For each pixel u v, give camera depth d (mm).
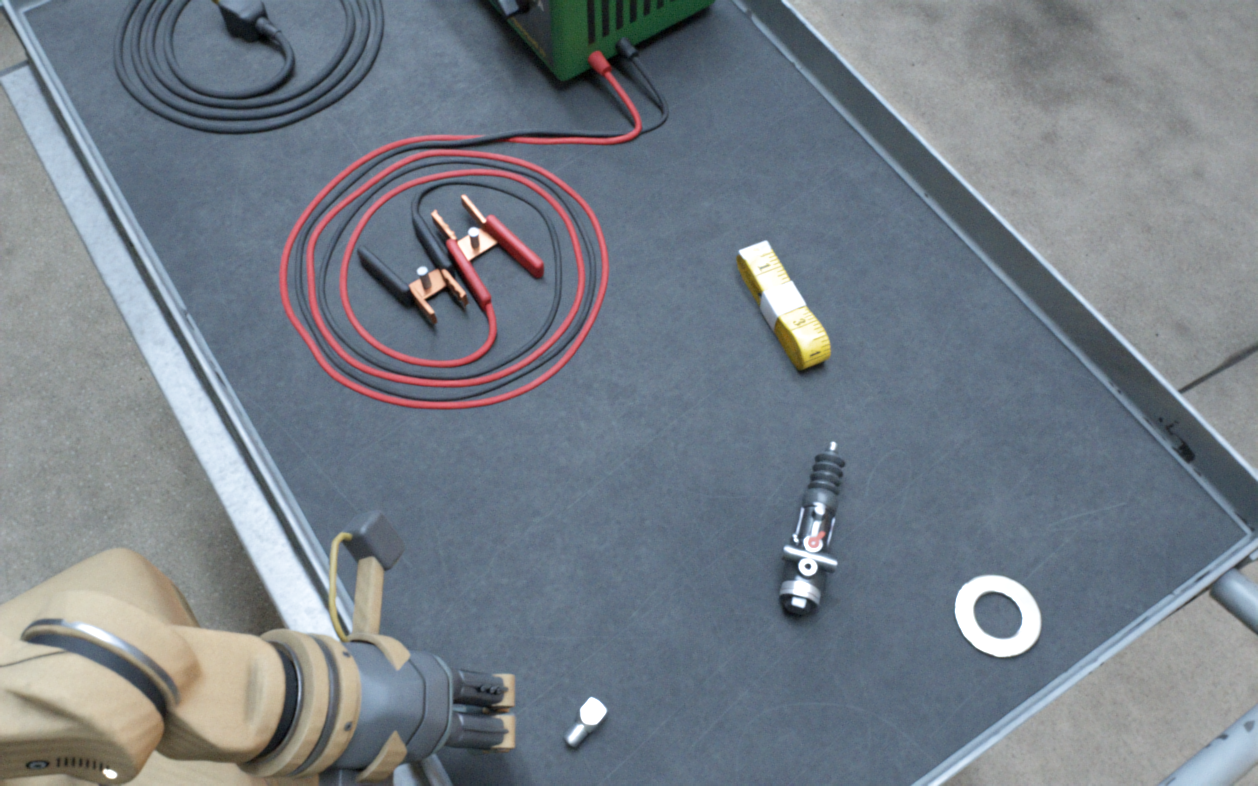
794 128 831
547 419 717
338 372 732
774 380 732
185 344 754
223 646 432
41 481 1609
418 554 674
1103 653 623
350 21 871
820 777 616
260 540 692
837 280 768
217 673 426
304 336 742
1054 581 669
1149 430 717
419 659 496
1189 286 1775
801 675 642
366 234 784
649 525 684
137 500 1596
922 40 2016
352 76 851
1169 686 1482
